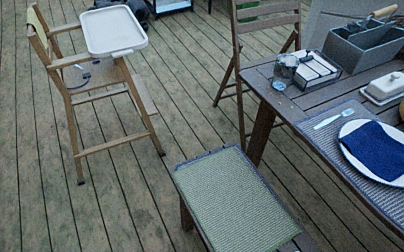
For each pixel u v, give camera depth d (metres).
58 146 1.714
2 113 1.936
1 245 1.281
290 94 0.932
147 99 1.512
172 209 1.414
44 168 1.596
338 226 1.336
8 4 3.351
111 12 1.339
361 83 0.976
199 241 1.299
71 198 1.461
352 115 0.855
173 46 2.552
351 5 1.562
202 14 3.026
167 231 1.338
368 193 0.660
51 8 3.249
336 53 1.035
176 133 1.784
